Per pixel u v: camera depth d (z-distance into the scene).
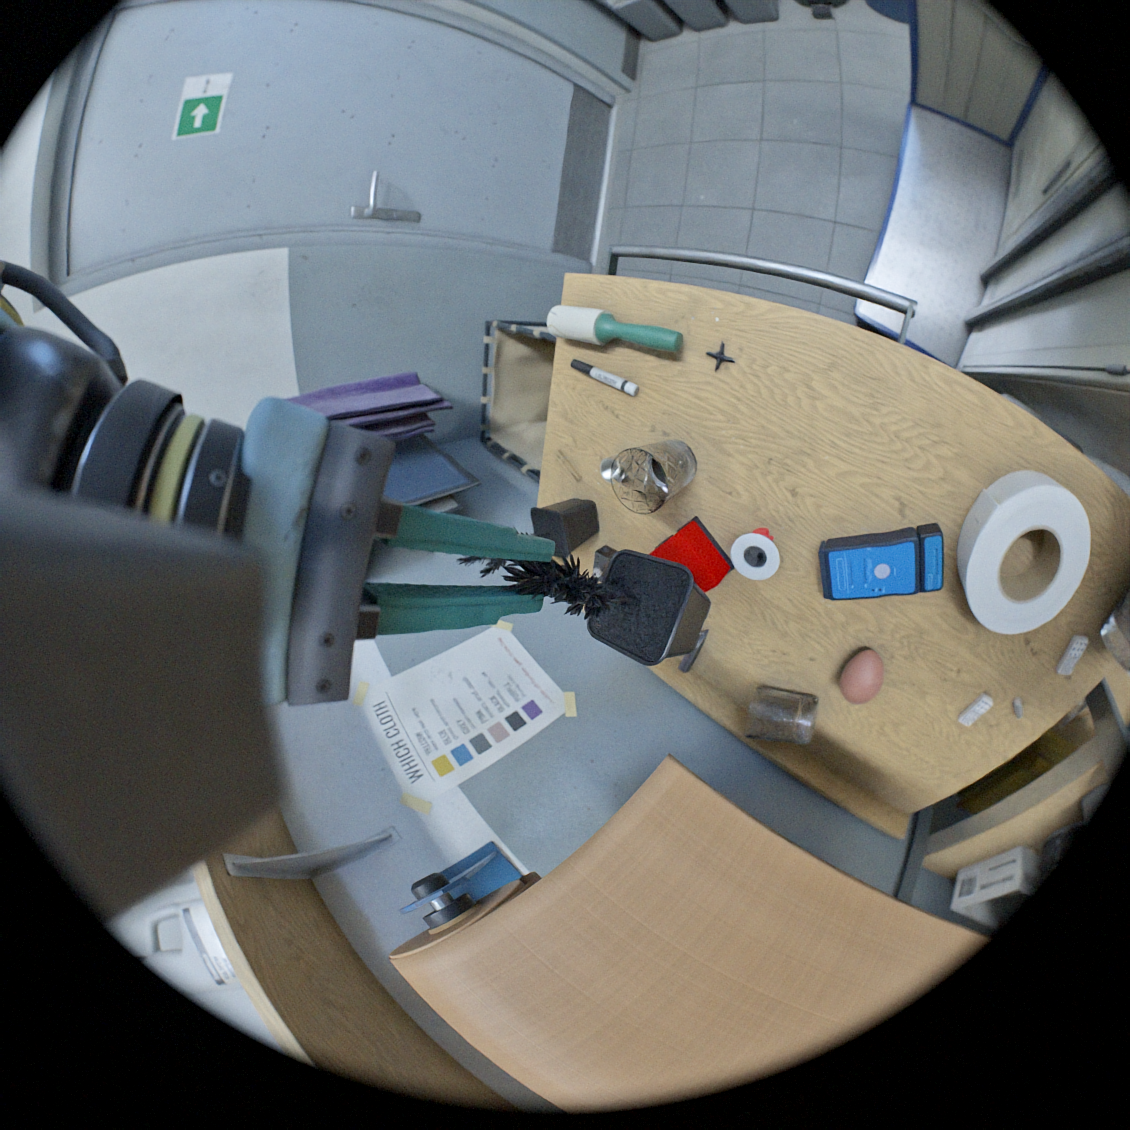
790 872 0.079
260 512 0.059
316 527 0.071
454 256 0.927
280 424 0.061
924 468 0.215
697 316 0.373
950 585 0.195
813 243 0.750
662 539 0.505
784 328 0.299
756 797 0.314
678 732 0.431
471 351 1.141
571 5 0.519
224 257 0.485
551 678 0.511
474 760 0.369
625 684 0.511
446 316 1.014
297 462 0.066
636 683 0.513
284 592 0.063
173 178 0.299
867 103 0.360
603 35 0.672
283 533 0.063
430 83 0.604
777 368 0.319
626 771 0.374
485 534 0.132
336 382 0.864
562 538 0.549
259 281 0.584
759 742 0.378
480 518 0.877
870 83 0.302
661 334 0.379
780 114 0.602
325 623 0.072
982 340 0.314
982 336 0.315
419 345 0.999
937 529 0.198
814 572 0.331
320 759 0.309
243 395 0.678
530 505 0.960
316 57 0.341
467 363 1.153
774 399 0.331
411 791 0.309
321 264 0.679
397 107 0.604
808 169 0.645
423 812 0.286
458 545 0.122
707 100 0.747
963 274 0.356
